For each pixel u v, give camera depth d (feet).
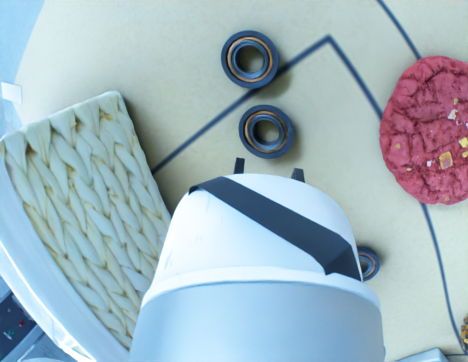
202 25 0.539
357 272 0.218
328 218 0.319
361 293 0.204
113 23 0.602
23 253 0.387
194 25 0.544
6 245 0.354
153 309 0.215
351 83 0.491
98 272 0.568
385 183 0.554
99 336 0.505
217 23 0.526
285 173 0.634
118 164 0.656
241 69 0.541
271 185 0.337
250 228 0.285
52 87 0.787
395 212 0.573
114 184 0.637
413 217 0.559
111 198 0.640
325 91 0.518
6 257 0.665
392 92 0.465
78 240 0.534
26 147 0.446
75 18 0.629
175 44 0.580
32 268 0.398
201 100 0.624
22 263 0.378
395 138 0.465
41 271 0.416
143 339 0.196
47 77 0.776
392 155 0.483
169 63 0.607
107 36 0.626
